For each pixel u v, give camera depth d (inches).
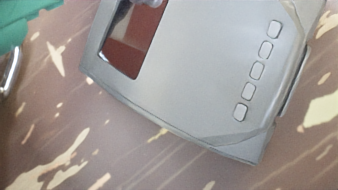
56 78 12.14
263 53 9.37
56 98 12.09
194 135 9.60
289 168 10.65
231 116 9.44
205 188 11.03
